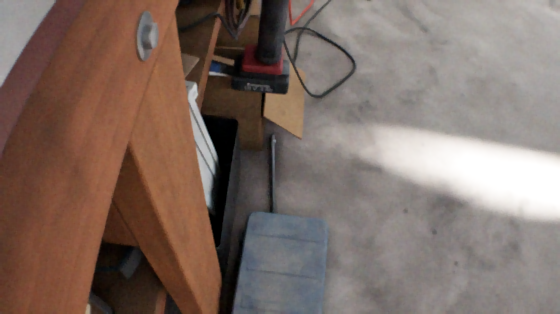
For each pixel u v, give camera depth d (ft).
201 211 1.830
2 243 0.381
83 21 0.542
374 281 3.110
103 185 0.690
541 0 6.016
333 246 3.278
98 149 0.658
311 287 2.816
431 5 5.369
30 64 0.276
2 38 0.221
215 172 3.007
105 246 1.762
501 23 5.311
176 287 1.659
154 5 0.878
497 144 3.941
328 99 4.178
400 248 3.273
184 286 1.634
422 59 4.632
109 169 0.715
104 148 0.685
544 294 2.985
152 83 0.947
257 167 3.686
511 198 3.564
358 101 4.180
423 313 2.951
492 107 4.250
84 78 0.576
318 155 3.779
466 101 4.274
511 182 3.671
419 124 4.040
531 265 3.156
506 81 4.534
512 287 3.045
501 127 4.083
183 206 1.425
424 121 4.067
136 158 0.881
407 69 4.508
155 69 0.959
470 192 3.595
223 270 2.952
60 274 0.526
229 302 2.911
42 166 0.473
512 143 3.960
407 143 3.895
